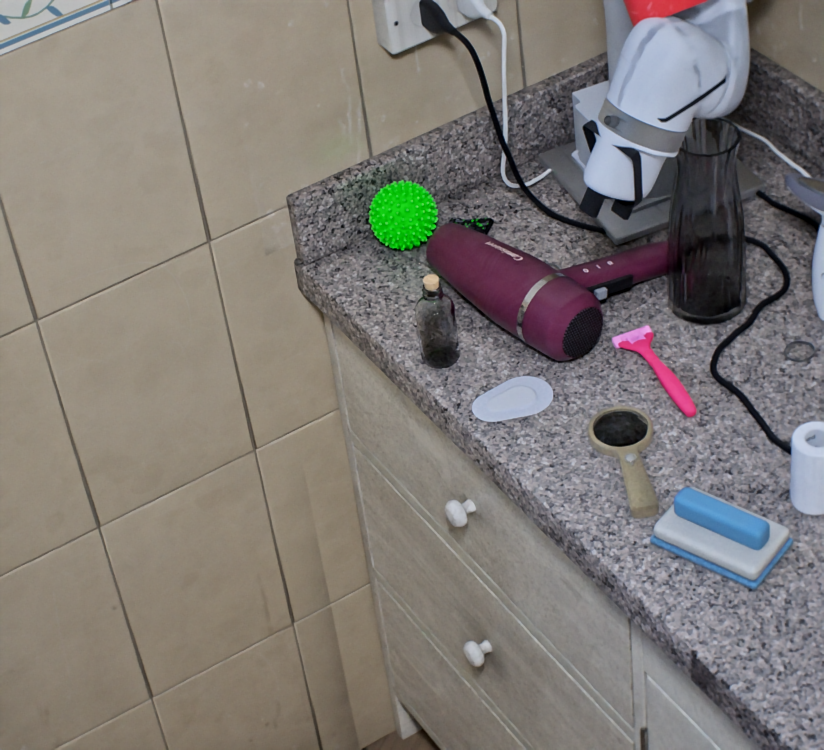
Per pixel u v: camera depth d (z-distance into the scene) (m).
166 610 2.266
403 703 2.526
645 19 1.631
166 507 2.178
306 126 1.996
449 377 1.898
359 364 2.103
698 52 1.606
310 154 2.018
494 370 1.897
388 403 2.073
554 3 2.081
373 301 2.007
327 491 2.301
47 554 2.125
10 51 1.774
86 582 2.177
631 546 1.690
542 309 1.853
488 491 1.918
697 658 1.587
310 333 2.152
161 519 2.184
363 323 1.982
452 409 1.862
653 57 1.607
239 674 2.394
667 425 1.801
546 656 1.970
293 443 2.229
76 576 2.164
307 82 1.966
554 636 1.926
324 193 2.029
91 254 1.940
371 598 2.447
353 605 2.436
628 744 1.869
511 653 2.063
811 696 1.534
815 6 1.985
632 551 1.686
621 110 1.634
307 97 1.976
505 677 2.114
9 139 1.821
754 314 1.895
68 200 1.892
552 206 2.088
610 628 1.786
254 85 1.934
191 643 2.319
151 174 1.927
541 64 2.118
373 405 2.120
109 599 2.209
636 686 1.789
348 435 2.245
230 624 2.336
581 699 1.933
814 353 1.843
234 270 2.048
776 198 2.043
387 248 2.073
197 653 2.334
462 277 1.935
